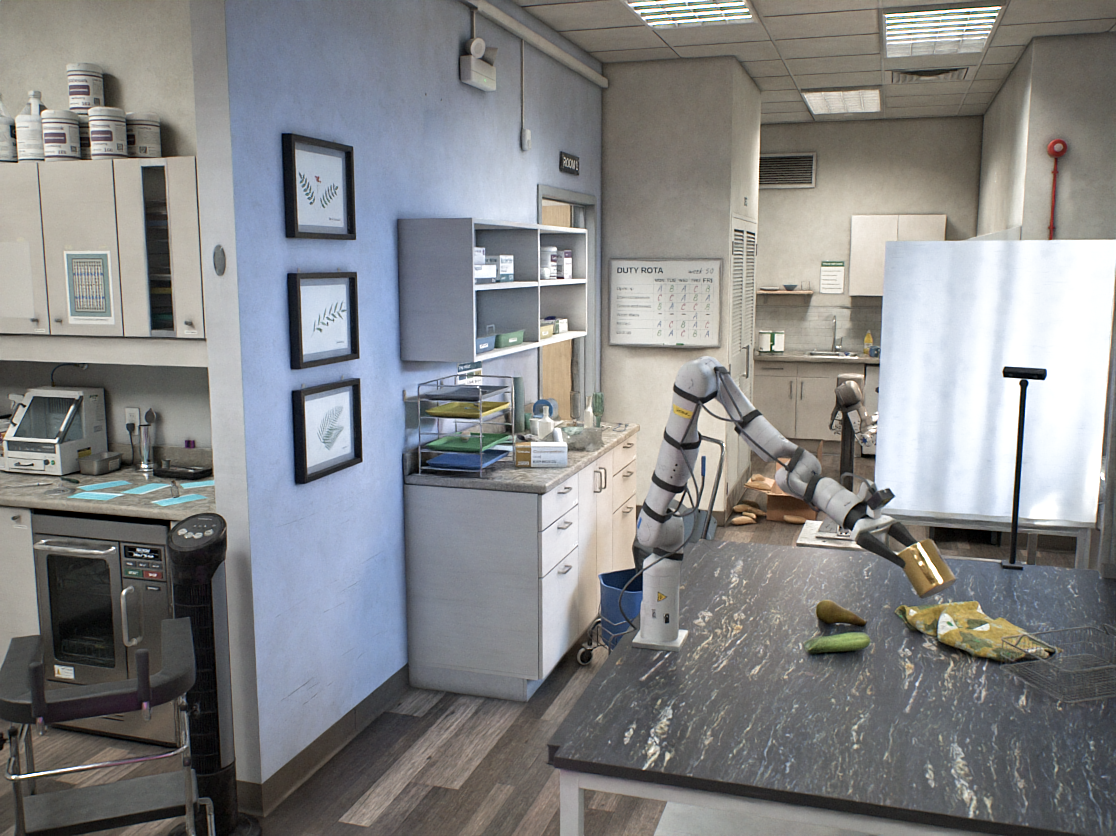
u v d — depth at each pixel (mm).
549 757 2098
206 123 3044
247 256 3127
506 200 5204
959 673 2436
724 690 2342
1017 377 3202
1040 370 3155
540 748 3790
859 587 3079
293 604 3460
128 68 4163
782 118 9397
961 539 6626
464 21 4606
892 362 4056
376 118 3866
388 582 4128
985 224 8540
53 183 3945
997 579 3155
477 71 4614
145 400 4366
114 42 4165
